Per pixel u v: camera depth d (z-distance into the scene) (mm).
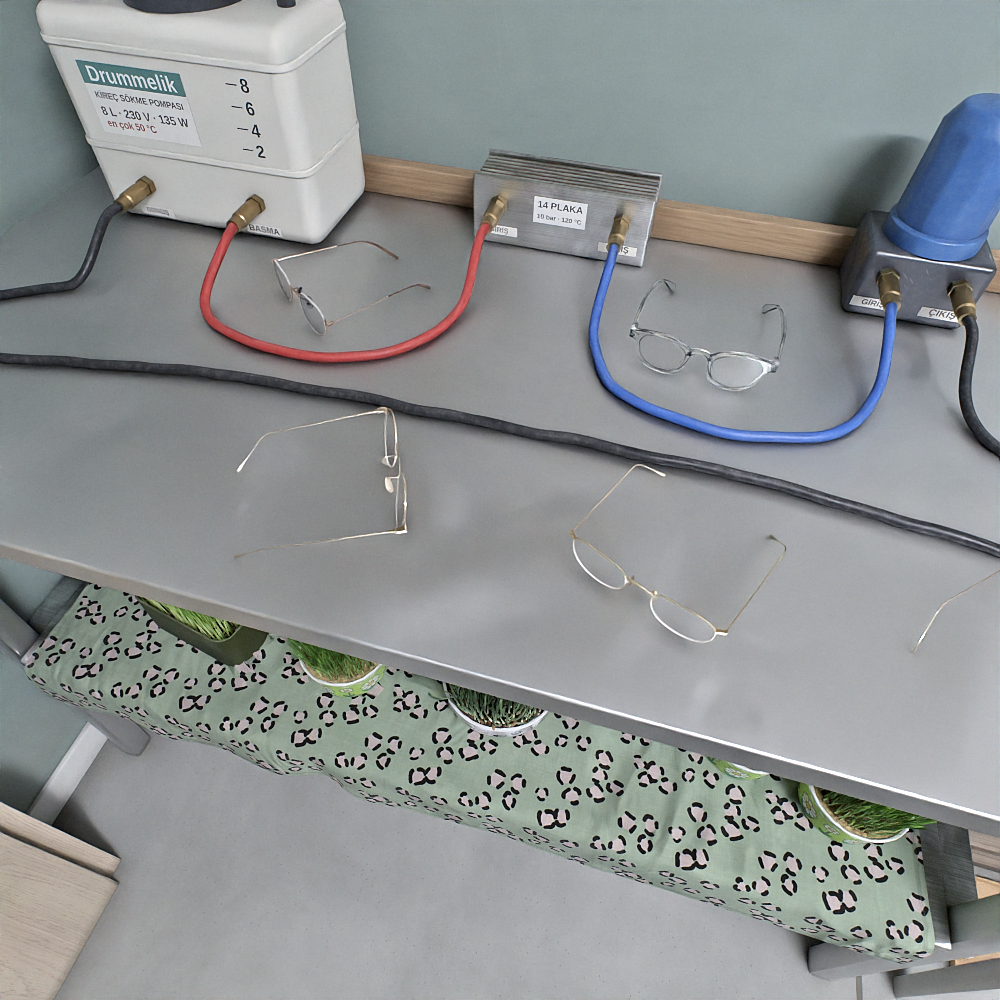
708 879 743
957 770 425
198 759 1200
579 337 693
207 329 692
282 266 766
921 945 706
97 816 1139
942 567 522
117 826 1129
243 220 727
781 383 654
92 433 597
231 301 722
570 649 473
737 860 750
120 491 556
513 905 1067
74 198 854
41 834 938
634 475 576
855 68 682
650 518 547
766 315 722
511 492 562
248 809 1149
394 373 654
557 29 728
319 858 1104
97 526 533
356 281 750
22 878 899
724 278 765
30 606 992
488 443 597
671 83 737
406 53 788
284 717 844
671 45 710
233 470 572
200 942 1029
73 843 996
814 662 470
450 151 862
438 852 1113
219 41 634
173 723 857
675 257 791
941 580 514
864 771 424
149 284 740
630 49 723
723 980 1010
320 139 722
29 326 690
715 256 793
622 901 1073
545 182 746
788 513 553
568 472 577
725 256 794
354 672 819
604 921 1055
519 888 1082
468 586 504
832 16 656
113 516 540
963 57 652
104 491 556
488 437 602
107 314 705
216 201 770
